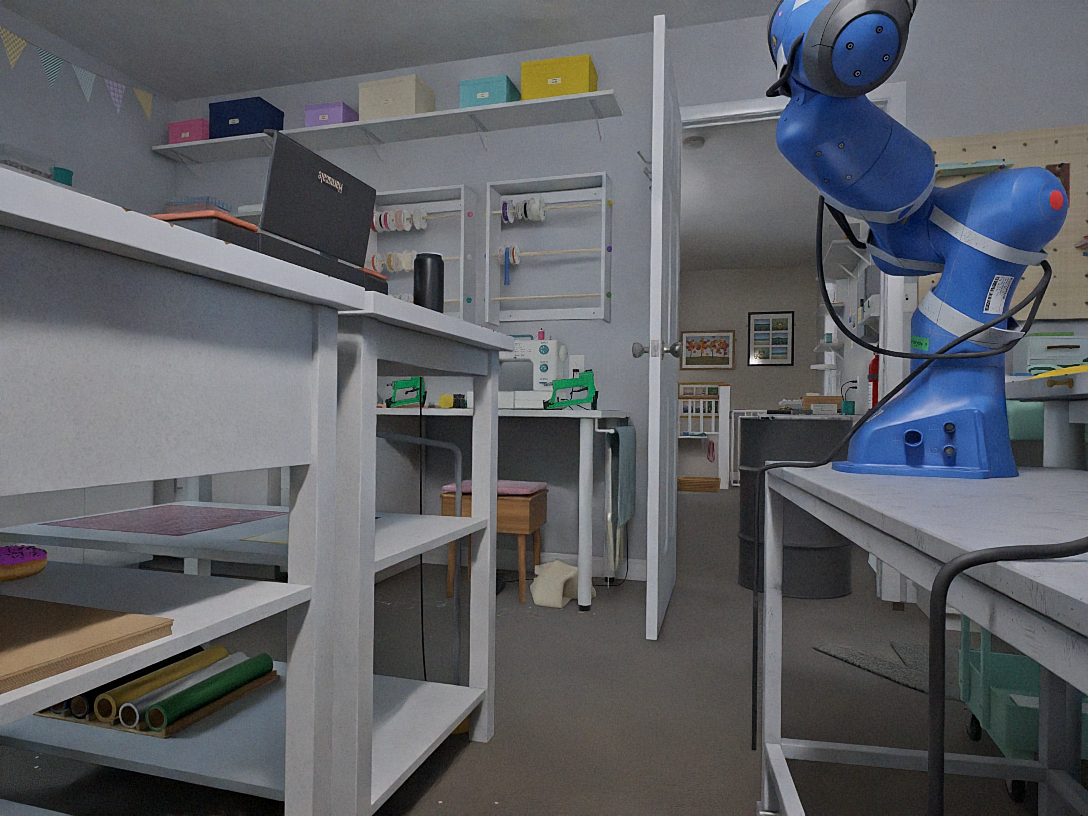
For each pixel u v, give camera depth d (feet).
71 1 9.700
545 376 9.434
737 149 14.736
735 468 26.578
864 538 1.982
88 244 2.029
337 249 4.808
